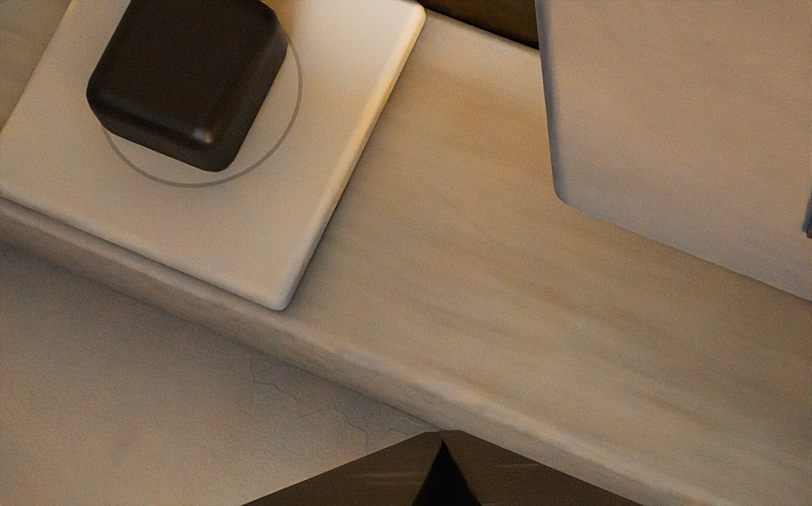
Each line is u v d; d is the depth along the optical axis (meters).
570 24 0.312
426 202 0.455
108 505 0.491
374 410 0.491
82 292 0.510
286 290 0.444
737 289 0.440
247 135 0.455
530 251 0.448
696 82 0.311
